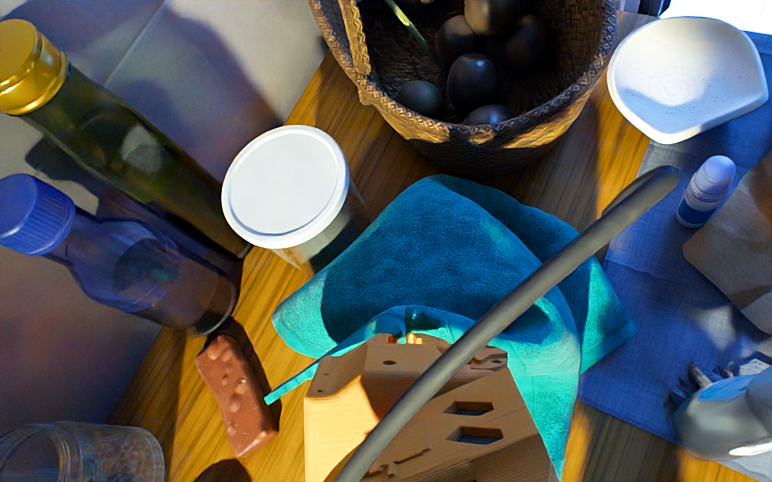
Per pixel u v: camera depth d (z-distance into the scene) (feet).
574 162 1.505
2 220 0.994
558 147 1.534
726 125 1.437
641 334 1.288
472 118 1.443
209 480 1.405
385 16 1.860
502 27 1.507
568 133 1.543
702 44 1.472
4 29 0.964
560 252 0.256
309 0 1.448
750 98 1.351
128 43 1.257
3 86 0.913
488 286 0.992
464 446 0.412
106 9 1.185
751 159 1.386
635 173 1.450
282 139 1.290
